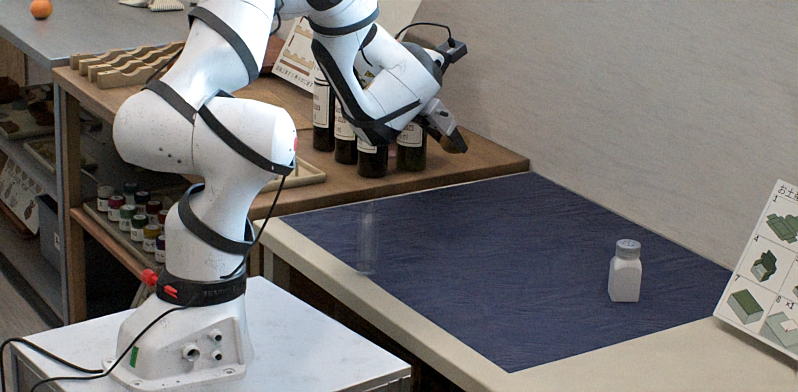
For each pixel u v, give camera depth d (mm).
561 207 2743
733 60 2425
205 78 1963
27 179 4351
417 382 2499
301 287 3168
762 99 2382
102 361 2010
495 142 3050
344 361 2072
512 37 2942
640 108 2648
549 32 2838
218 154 1901
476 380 2068
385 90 2435
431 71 2442
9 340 2067
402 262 2455
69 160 3506
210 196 1927
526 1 2883
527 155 2963
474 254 2504
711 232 2539
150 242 3272
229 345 2006
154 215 3419
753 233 2245
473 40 3059
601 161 2767
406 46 2474
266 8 2024
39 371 1998
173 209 1978
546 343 2184
